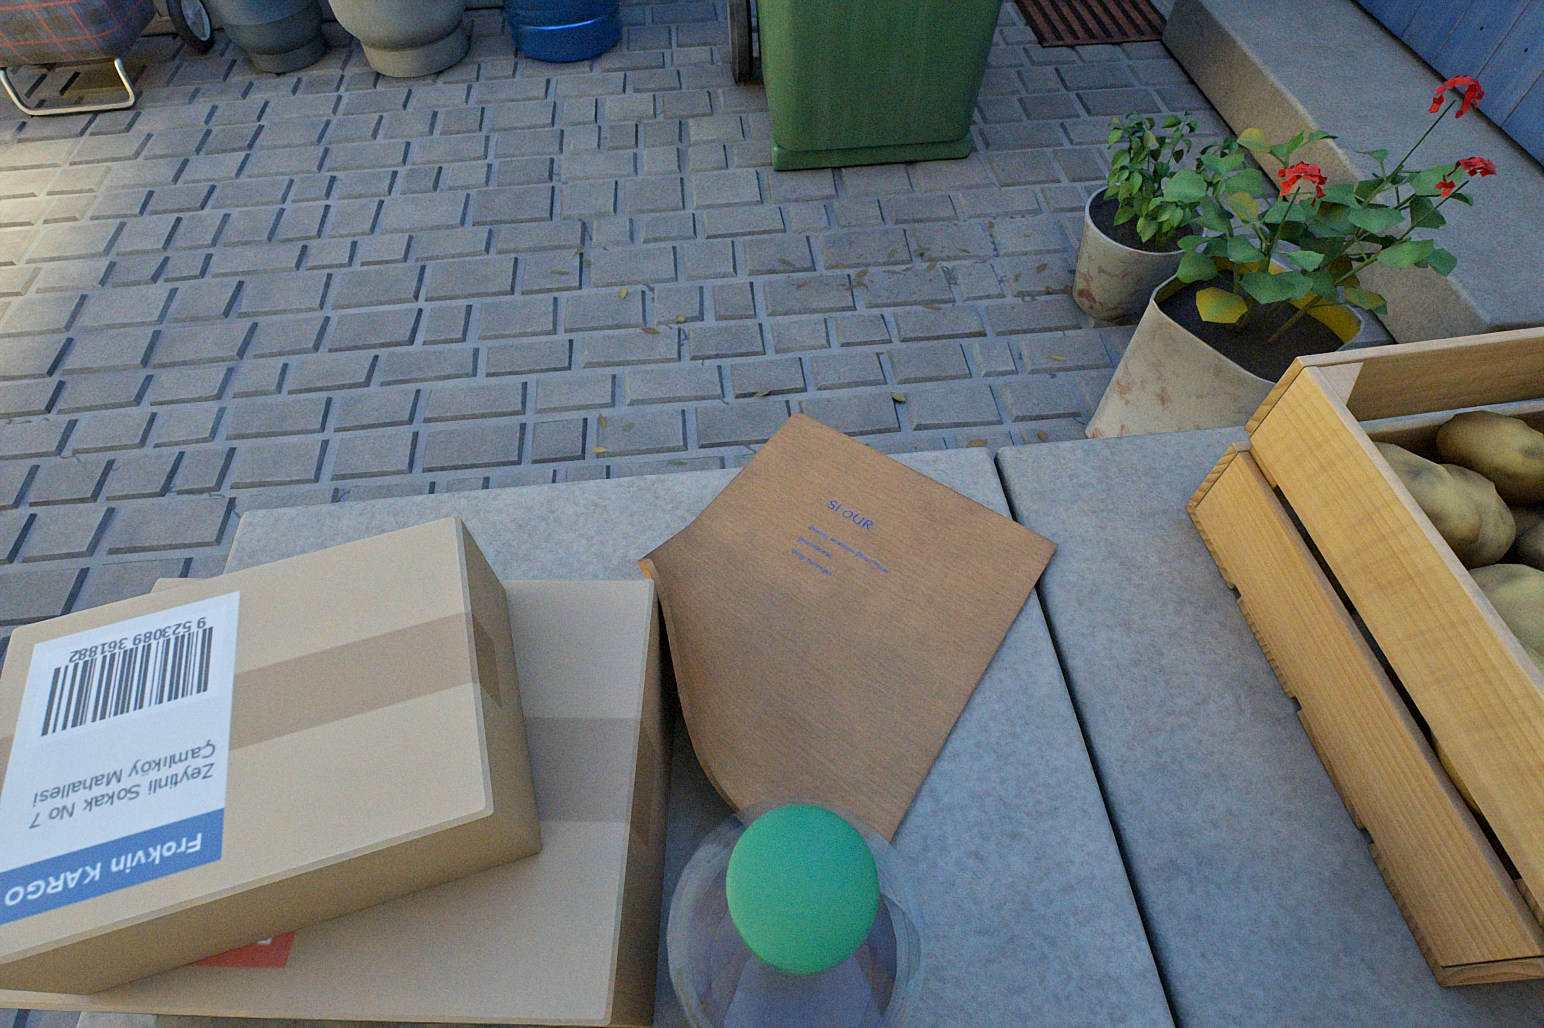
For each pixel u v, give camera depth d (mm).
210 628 307
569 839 327
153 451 1212
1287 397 446
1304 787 448
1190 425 1001
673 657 409
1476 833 365
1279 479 461
